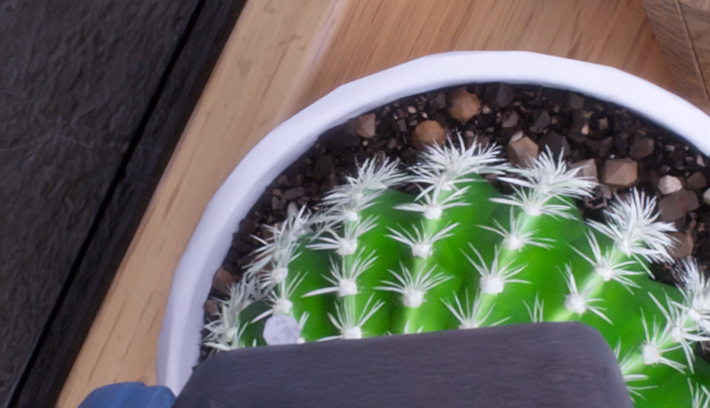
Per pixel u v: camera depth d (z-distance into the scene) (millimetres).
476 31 280
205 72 244
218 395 64
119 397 141
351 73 233
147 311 222
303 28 220
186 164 224
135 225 246
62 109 210
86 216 230
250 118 221
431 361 65
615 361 66
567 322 69
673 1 187
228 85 223
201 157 223
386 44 241
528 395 58
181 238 222
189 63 238
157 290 222
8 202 207
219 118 223
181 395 66
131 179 238
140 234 225
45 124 207
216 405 62
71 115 213
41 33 196
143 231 225
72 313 239
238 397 63
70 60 206
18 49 193
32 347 232
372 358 67
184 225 222
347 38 225
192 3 230
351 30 225
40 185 213
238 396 63
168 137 243
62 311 236
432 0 251
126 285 225
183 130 247
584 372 61
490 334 68
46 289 228
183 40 233
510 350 65
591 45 302
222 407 62
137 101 228
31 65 198
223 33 244
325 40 219
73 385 225
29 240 217
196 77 242
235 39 224
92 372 224
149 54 225
